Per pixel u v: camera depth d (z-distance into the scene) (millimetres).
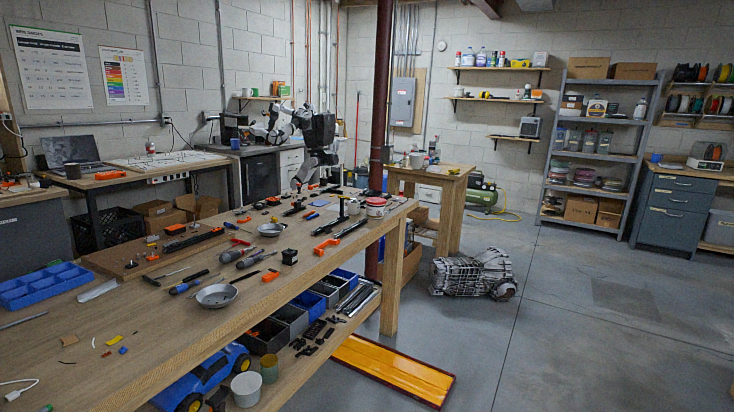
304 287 1345
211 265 1245
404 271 2801
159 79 3158
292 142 4043
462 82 4899
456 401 1836
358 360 2073
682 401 1900
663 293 2982
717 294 3005
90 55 2705
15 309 958
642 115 3766
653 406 1860
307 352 1689
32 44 2409
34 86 2456
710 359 2226
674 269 3429
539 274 3213
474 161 5071
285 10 4343
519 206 4918
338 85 5592
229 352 1530
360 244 1554
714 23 3615
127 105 2993
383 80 2155
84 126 2753
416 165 3073
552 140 4149
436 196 5127
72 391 718
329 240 1453
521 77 4546
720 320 2639
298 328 1806
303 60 4788
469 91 4882
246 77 4012
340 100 5706
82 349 831
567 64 4282
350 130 5911
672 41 3795
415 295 2789
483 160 5005
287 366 1606
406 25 5081
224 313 985
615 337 2395
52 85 2539
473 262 2680
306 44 4783
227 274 1190
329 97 5403
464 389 1914
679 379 2052
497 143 4865
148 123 3168
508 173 4887
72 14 2568
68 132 2672
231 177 3226
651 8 3814
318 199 2050
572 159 4486
